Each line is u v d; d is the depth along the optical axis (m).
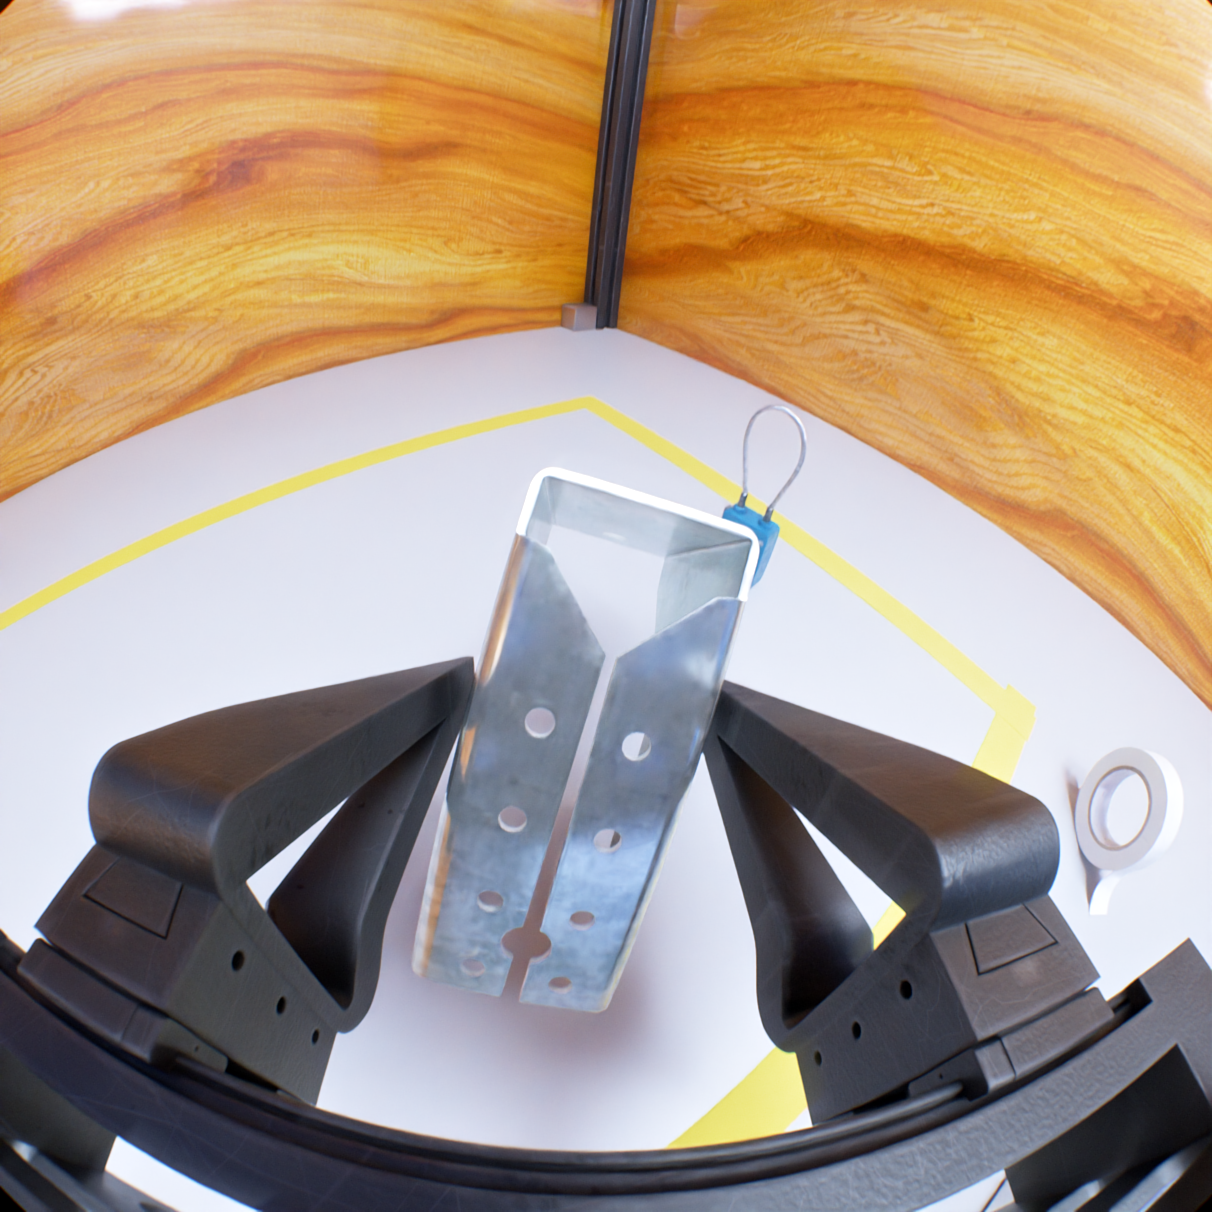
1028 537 0.361
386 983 0.119
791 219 0.408
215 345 0.385
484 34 0.313
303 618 0.224
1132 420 0.243
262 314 0.402
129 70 0.133
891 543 0.331
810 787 0.059
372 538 0.274
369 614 0.232
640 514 0.099
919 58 0.213
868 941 0.061
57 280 0.216
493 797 0.084
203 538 0.260
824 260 0.407
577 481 0.086
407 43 0.281
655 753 0.086
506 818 0.169
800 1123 0.094
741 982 0.131
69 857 0.110
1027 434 0.328
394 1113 0.088
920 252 0.329
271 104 0.254
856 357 0.434
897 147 0.286
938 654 0.251
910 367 0.393
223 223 0.310
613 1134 0.093
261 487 0.306
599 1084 0.105
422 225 0.452
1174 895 0.129
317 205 0.363
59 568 0.222
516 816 0.170
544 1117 0.095
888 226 0.338
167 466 0.324
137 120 0.176
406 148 0.375
